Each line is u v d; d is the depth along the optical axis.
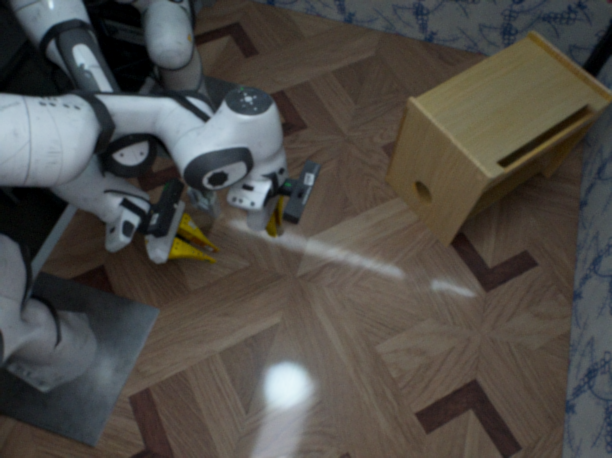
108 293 1.211
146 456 1.060
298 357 1.164
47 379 1.069
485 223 1.341
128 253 1.277
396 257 1.289
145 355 1.158
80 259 1.266
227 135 0.734
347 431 1.092
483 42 1.593
